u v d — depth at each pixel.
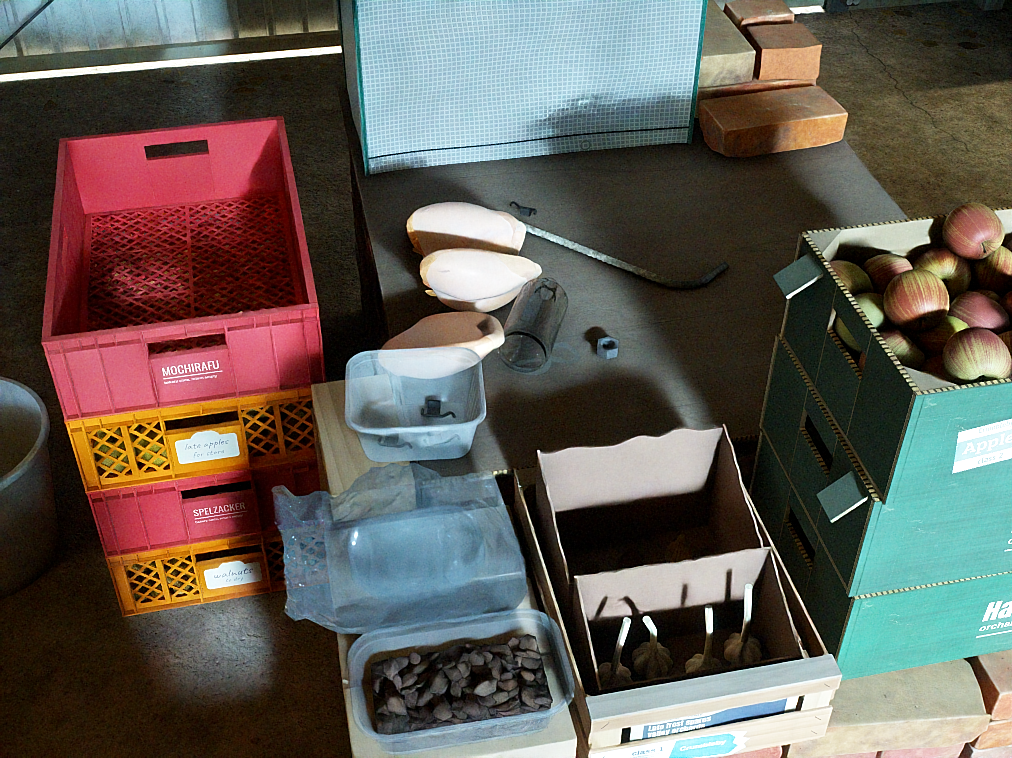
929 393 1.257
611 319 1.930
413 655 1.435
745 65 2.364
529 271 1.881
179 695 2.076
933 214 3.201
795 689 1.414
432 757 1.390
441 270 1.833
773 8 2.496
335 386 1.808
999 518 1.422
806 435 1.538
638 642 1.591
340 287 2.948
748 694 1.401
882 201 2.191
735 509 1.622
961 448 1.320
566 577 1.510
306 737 2.017
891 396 1.309
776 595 1.518
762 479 1.706
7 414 2.282
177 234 2.281
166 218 2.323
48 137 3.476
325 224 3.151
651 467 1.645
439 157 2.263
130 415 1.928
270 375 1.939
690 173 2.259
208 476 2.029
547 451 1.705
